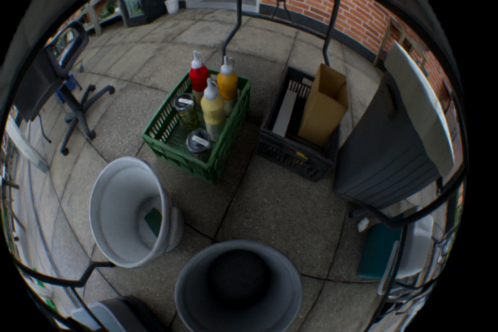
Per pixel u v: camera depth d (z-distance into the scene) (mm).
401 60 175
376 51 987
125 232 466
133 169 451
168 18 1550
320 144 682
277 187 633
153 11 1466
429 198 414
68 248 452
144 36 1358
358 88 904
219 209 604
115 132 787
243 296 442
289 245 529
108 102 912
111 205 439
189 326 215
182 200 622
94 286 388
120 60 1174
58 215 535
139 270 482
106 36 1763
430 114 93
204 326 248
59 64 338
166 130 771
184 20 1437
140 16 1424
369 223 513
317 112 561
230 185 644
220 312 350
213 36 1179
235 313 360
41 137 880
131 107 862
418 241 143
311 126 633
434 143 102
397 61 196
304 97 796
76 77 1261
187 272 298
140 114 830
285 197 613
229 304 421
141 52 1175
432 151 117
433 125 92
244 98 684
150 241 537
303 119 683
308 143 713
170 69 994
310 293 422
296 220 570
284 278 336
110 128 803
